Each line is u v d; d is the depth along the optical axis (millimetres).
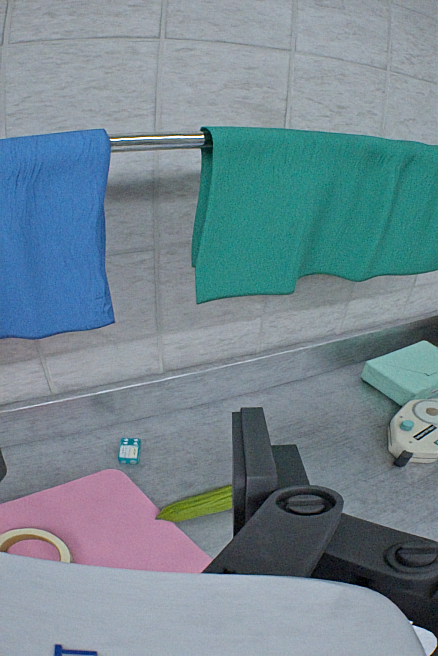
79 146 309
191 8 316
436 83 491
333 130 493
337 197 463
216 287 466
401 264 566
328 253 525
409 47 431
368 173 459
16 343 514
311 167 409
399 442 585
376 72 449
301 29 373
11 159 291
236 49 373
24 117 346
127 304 547
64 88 341
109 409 624
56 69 322
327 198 451
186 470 575
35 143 296
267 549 52
